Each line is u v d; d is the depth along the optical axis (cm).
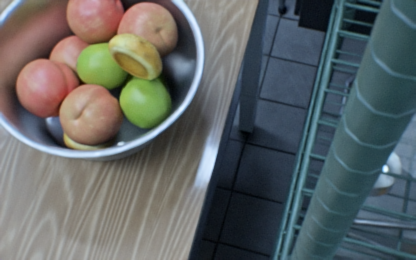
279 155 192.3
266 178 189.0
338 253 115.3
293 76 204.7
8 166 95.0
